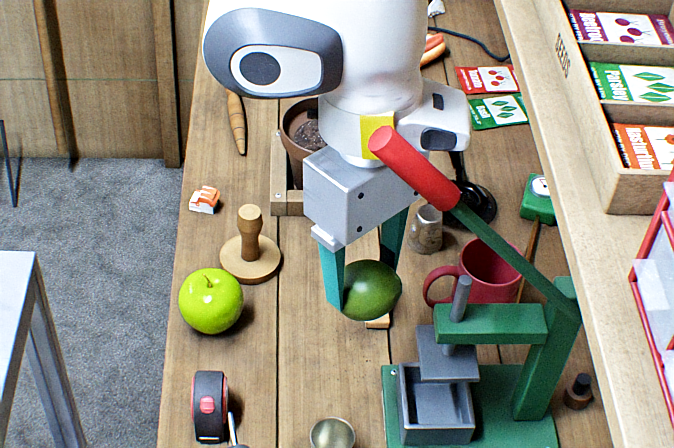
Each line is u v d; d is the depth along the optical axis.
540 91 0.835
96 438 2.067
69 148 2.676
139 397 2.151
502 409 1.103
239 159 1.401
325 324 1.196
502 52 1.627
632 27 0.872
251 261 1.243
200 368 1.138
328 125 0.804
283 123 1.317
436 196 0.791
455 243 1.304
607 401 0.619
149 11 2.359
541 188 1.346
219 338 1.172
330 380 1.136
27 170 2.656
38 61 2.455
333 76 0.742
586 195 0.743
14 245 2.455
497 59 1.605
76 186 2.621
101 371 2.195
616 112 0.771
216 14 0.731
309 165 0.841
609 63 0.833
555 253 1.300
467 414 1.061
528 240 1.315
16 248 2.448
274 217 1.322
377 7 0.708
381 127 0.766
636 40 0.857
